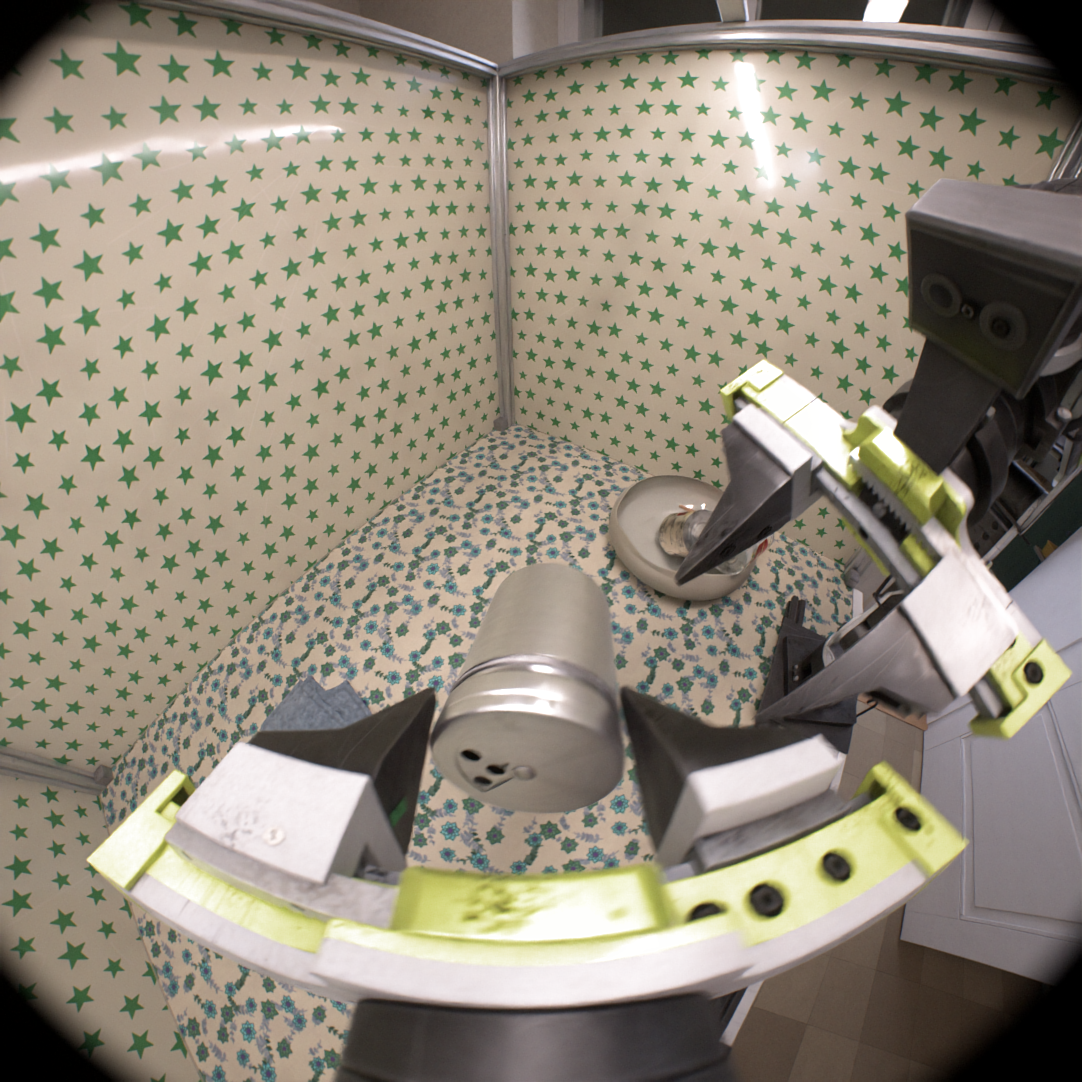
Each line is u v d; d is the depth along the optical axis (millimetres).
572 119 379
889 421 83
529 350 810
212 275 268
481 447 904
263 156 216
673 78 247
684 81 244
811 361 461
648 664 510
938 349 53
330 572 630
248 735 393
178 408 314
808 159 243
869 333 361
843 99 148
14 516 135
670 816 64
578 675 110
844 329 388
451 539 689
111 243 136
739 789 53
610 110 338
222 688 439
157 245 183
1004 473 55
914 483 71
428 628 556
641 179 419
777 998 350
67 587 211
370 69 214
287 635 529
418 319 605
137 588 321
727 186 352
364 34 157
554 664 110
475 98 363
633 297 591
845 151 200
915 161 146
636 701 106
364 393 589
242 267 297
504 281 694
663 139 343
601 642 137
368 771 63
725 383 593
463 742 100
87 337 162
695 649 522
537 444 911
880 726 1012
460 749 101
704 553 131
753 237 390
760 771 56
